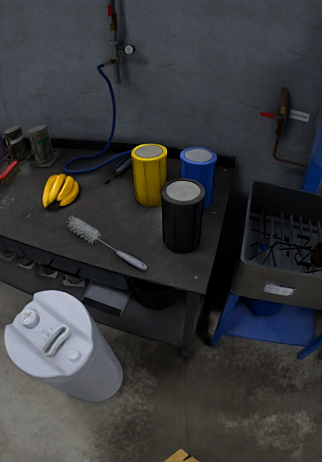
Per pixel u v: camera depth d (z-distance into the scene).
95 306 1.386
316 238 1.136
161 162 0.899
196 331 1.461
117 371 1.121
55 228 0.943
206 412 1.109
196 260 0.834
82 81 1.117
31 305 0.898
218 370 1.282
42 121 1.356
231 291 0.975
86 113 1.253
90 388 0.892
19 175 1.227
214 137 1.166
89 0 0.783
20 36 0.954
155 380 1.253
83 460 0.883
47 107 1.276
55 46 0.988
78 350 0.783
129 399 1.169
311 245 1.063
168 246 0.861
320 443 0.867
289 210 1.184
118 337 1.437
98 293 1.444
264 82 0.903
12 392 1.118
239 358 1.324
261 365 1.280
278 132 0.990
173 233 0.787
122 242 0.892
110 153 1.322
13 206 1.046
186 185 0.757
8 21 0.881
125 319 1.336
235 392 1.180
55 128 1.372
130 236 0.910
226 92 0.991
